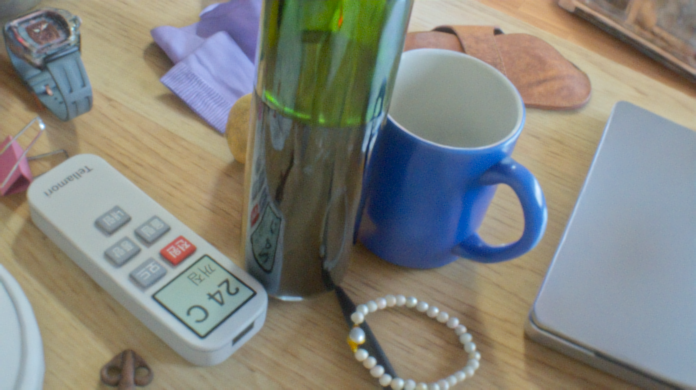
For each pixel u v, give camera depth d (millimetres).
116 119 495
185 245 402
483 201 408
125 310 388
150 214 417
